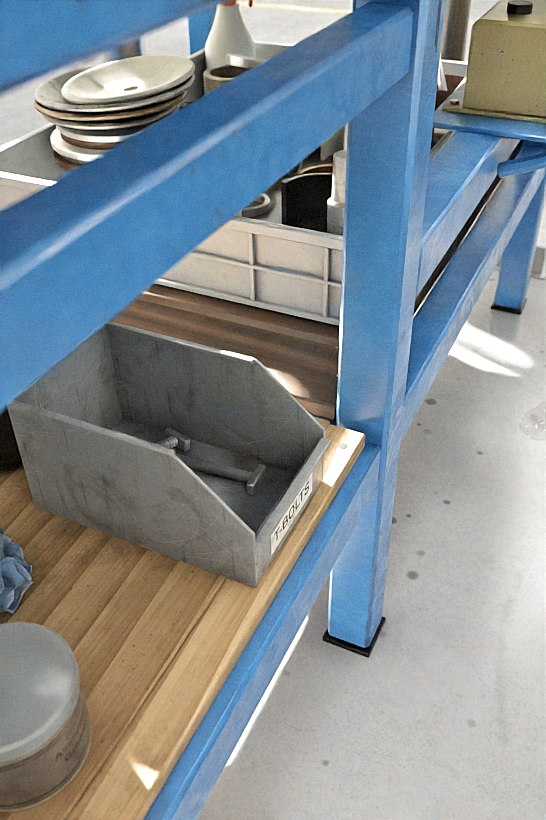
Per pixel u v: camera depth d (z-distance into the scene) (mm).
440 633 1102
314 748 972
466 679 1044
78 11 257
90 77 1223
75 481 703
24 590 662
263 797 926
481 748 969
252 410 765
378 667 1061
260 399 752
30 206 312
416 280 782
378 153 669
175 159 352
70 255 298
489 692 1029
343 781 939
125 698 597
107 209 314
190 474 627
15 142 1198
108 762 557
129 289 340
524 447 1409
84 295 312
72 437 668
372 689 1035
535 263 1887
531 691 1029
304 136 467
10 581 654
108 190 323
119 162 348
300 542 720
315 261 960
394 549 1225
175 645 633
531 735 981
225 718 605
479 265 1165
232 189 402
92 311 320
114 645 634
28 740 490
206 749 585
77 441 668
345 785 935
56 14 248
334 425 849
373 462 836
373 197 694
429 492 1323
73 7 254
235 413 778
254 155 414
